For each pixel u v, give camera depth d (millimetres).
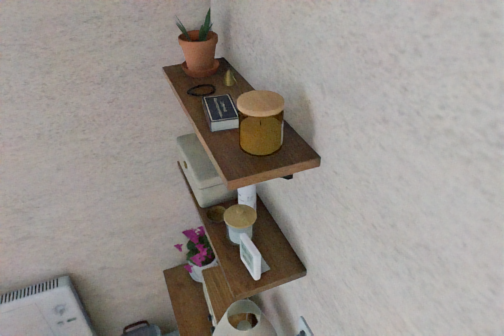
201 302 1436
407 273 520
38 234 1286
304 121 702
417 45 410
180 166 1188
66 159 1173
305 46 634
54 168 1175
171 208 1446
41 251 1329
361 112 532
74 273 1443
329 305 793
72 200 1262
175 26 1075
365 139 538
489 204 372
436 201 438
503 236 366
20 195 1182
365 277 628
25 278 1368
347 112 564
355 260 646
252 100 637
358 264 640
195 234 1392
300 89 687
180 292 1473
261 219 994
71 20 968
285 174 660
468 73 360
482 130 360
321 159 675
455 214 416
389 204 521
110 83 1095
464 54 359
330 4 541
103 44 1029
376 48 472
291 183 830
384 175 517
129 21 1022
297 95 704
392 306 573
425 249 474
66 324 1452
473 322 428
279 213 948
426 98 416
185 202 1456
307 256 842
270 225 975
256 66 861
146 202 1385
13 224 1229
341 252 687
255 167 648
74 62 1026
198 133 754
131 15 1015
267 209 1025
